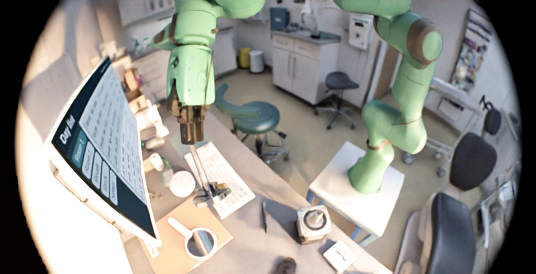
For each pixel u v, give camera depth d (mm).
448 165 1577
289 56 2167
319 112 2310
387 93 2746
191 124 307
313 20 1610
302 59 2036
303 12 1539
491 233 472
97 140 234
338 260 478
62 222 231
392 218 1261
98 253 321
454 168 861
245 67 3374
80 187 147
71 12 496
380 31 353
